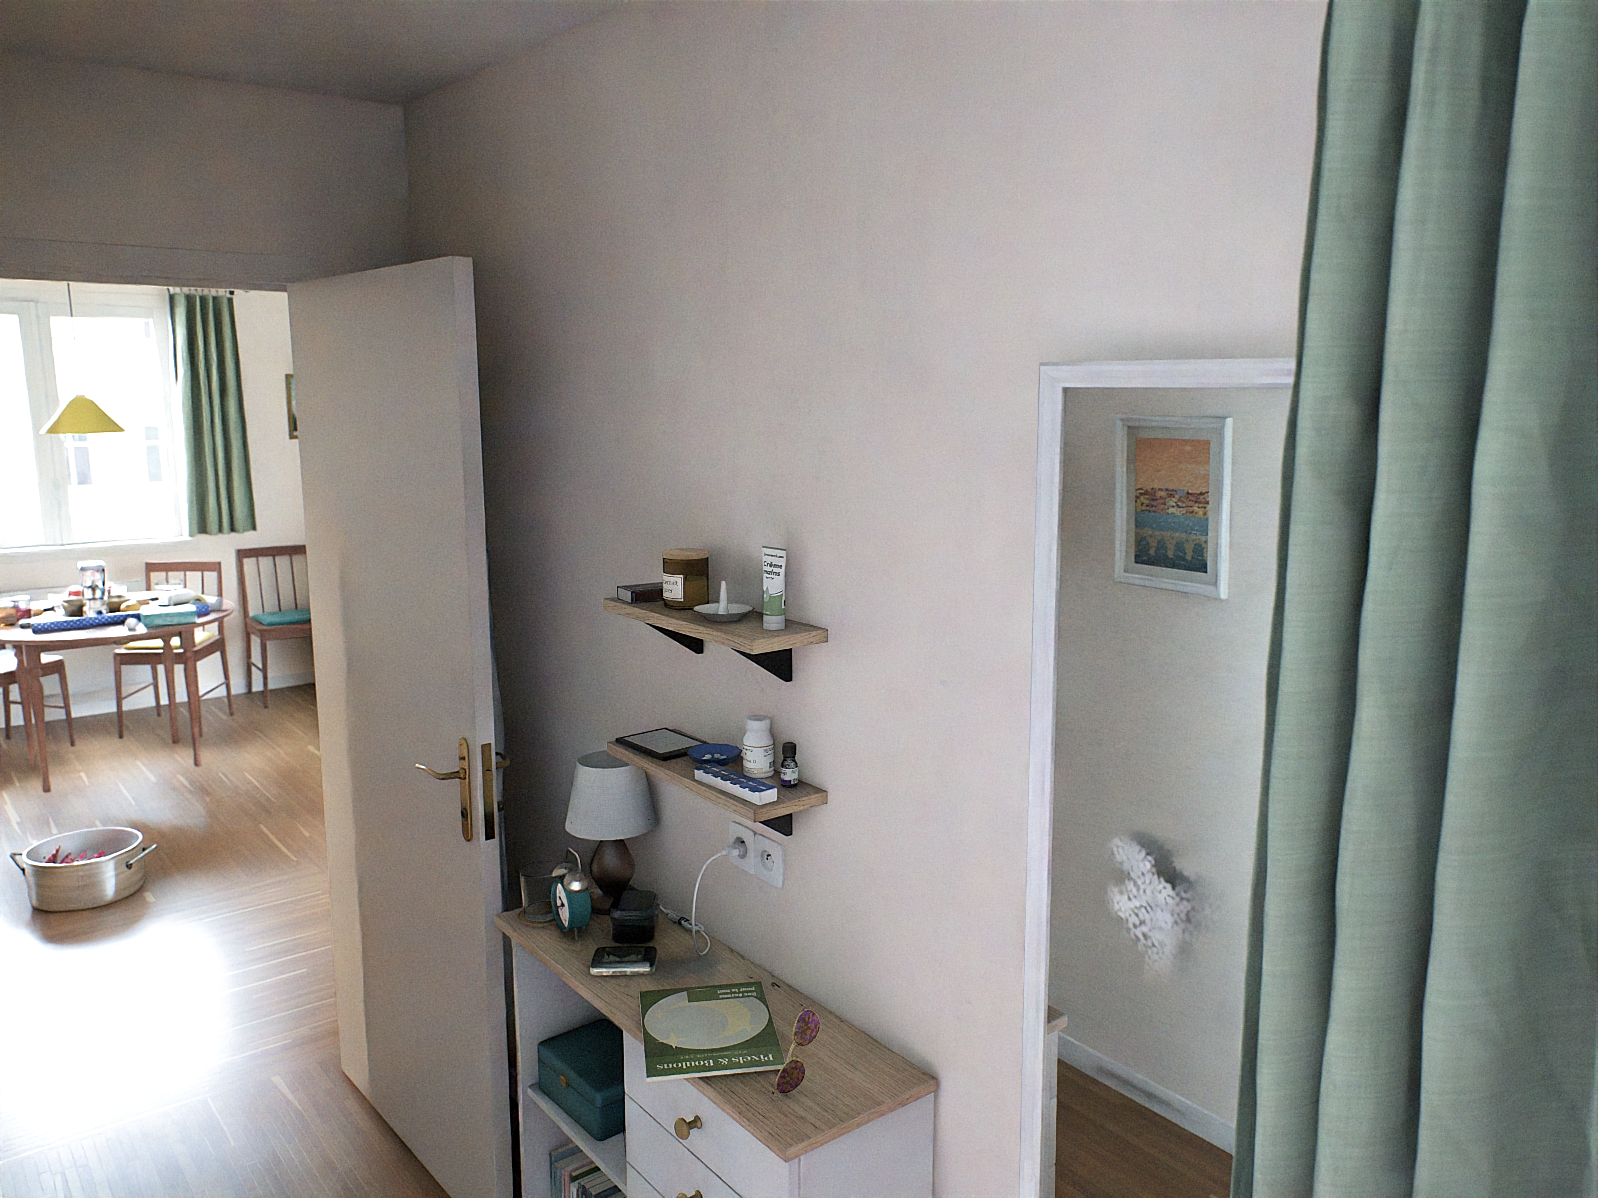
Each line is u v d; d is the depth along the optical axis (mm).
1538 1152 993
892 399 1798
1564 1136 992
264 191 2942
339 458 2845
